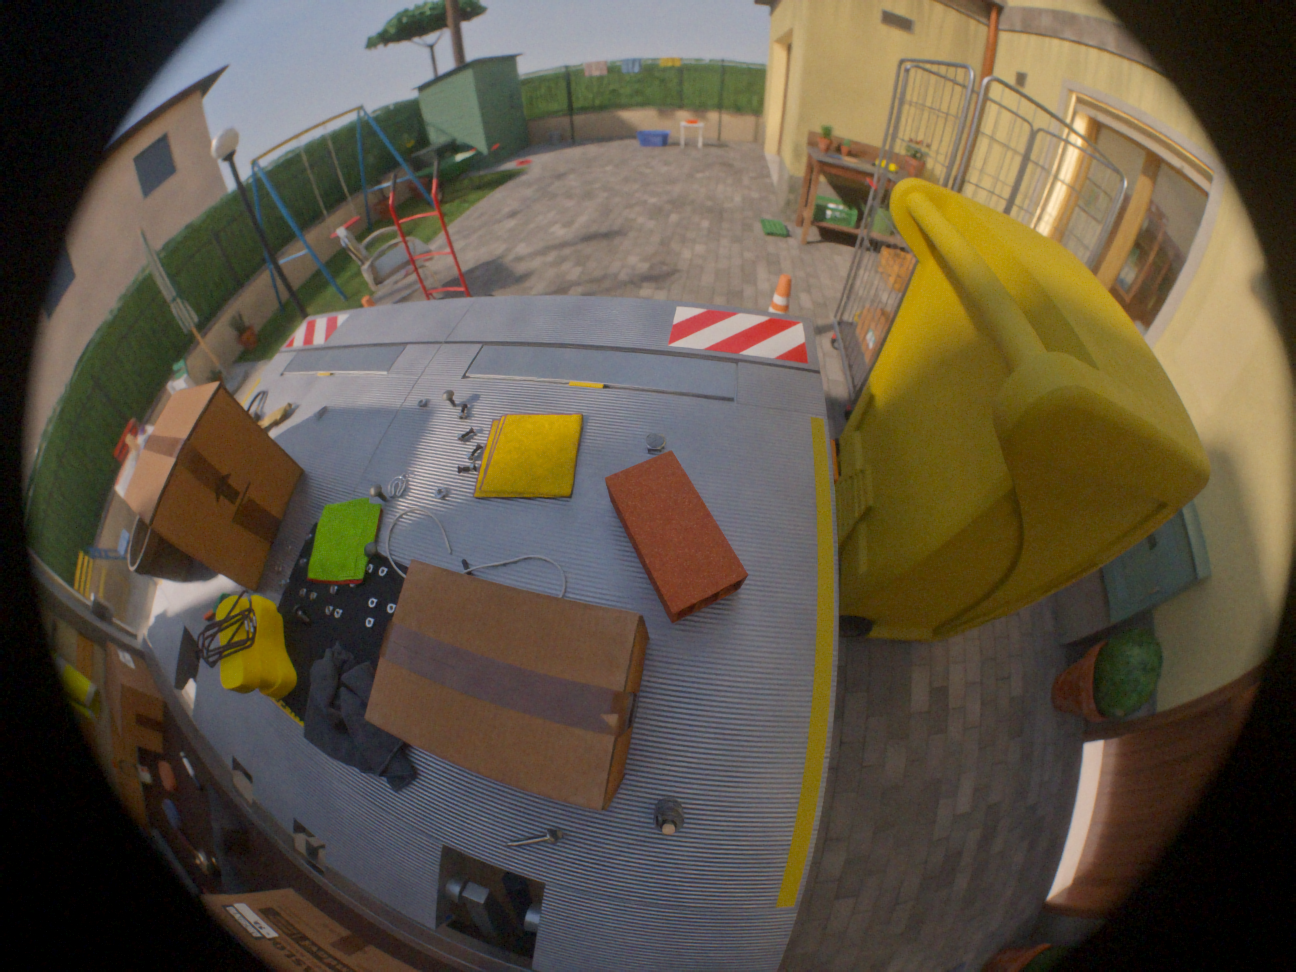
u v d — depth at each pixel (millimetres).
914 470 886
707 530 573
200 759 256
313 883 203
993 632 1243
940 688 1153
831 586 598
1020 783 806
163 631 412
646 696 514
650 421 791
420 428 798
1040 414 313
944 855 715
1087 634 964
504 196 4035
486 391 852
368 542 629
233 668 336
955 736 1026
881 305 2513
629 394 833
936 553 697
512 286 2654
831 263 2837
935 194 663
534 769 301
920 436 874
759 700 505
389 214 4195
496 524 669
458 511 683
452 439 777
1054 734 885
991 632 1245
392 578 600
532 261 2866
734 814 407
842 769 1035
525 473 715
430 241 3406
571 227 3230
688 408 809
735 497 695
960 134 640
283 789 322
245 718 384
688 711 501
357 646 523
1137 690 483
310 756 387
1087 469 337
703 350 909
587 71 4395
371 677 480
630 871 355
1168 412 249
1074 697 824
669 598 519
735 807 414
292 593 562
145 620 955
